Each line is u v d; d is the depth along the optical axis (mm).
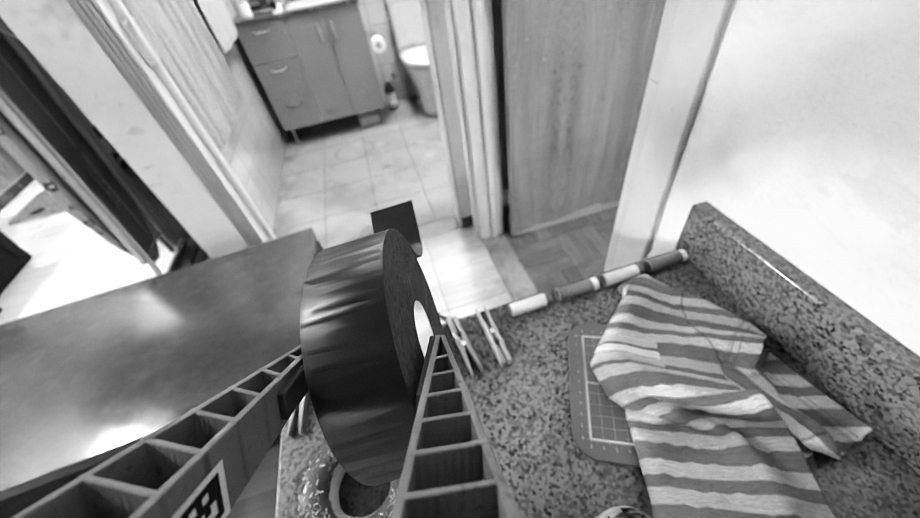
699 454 278
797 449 272
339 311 99
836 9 251
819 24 263
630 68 1372
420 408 80
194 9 1678
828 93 269
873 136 251
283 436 343
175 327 1060
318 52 2462
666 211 471
